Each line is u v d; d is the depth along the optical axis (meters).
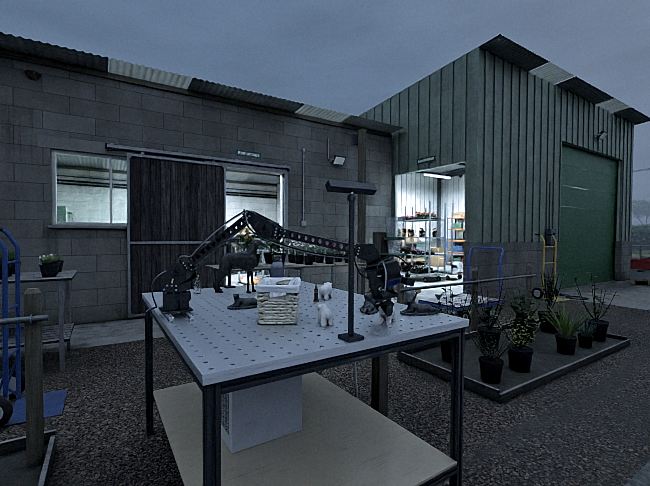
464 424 2.036
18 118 3.897
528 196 6.224
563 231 7.323
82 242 4.243
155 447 1.799
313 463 1.331
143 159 4.528
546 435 1.926
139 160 4.504
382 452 1.401
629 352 3.317
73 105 4.163
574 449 1.799
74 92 4.165
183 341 1.050
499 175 5.762
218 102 5.084
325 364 1.002
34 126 3.973
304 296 1.836
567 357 3.054
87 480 1.553
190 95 4.859
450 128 5.797
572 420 2.084
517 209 6.067
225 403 1.449
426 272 8.488
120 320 4.449
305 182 5.895
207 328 1.198
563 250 7.361
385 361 1.989
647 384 2.597
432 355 3.092
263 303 1.244
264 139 5.481
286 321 1.253
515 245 6.031
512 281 6.007
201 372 0.814
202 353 0.945
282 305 1.249
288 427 1.523
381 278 1.240
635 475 1.595
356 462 1.338
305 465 1.319
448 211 13.705
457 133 5.709
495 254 5.714
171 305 1.348
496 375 2.492
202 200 4.941
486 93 5.482
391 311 1.224
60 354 2.766
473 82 5.429
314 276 6.033
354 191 1.071
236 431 1.395
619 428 1.998
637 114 8.342
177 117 4.789
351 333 1.076
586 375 2.763
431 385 2.567
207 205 4.979
